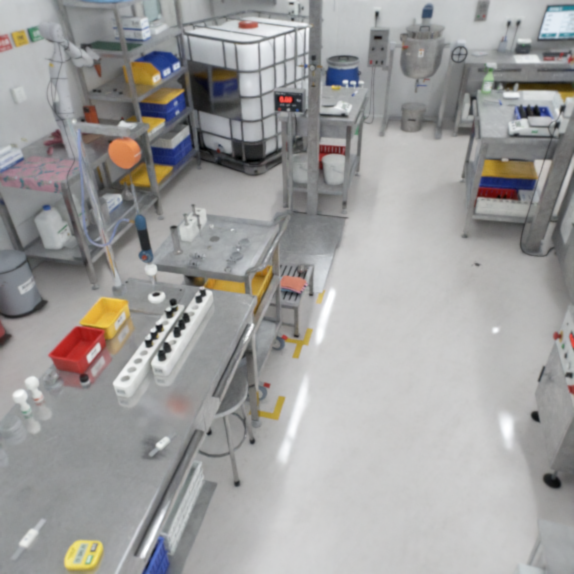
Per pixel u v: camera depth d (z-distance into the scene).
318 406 2.705
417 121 5.897
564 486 2.338
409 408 2.686
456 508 2.251
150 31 4.326
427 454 2.463
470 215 3.946
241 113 4.789
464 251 3.899
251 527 2.193
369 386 2.812
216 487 2.343
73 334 1.913
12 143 3.504
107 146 3.582
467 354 3.003
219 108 4.904
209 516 2.236
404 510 2.243
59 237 3.577
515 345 3.060
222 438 2.555
